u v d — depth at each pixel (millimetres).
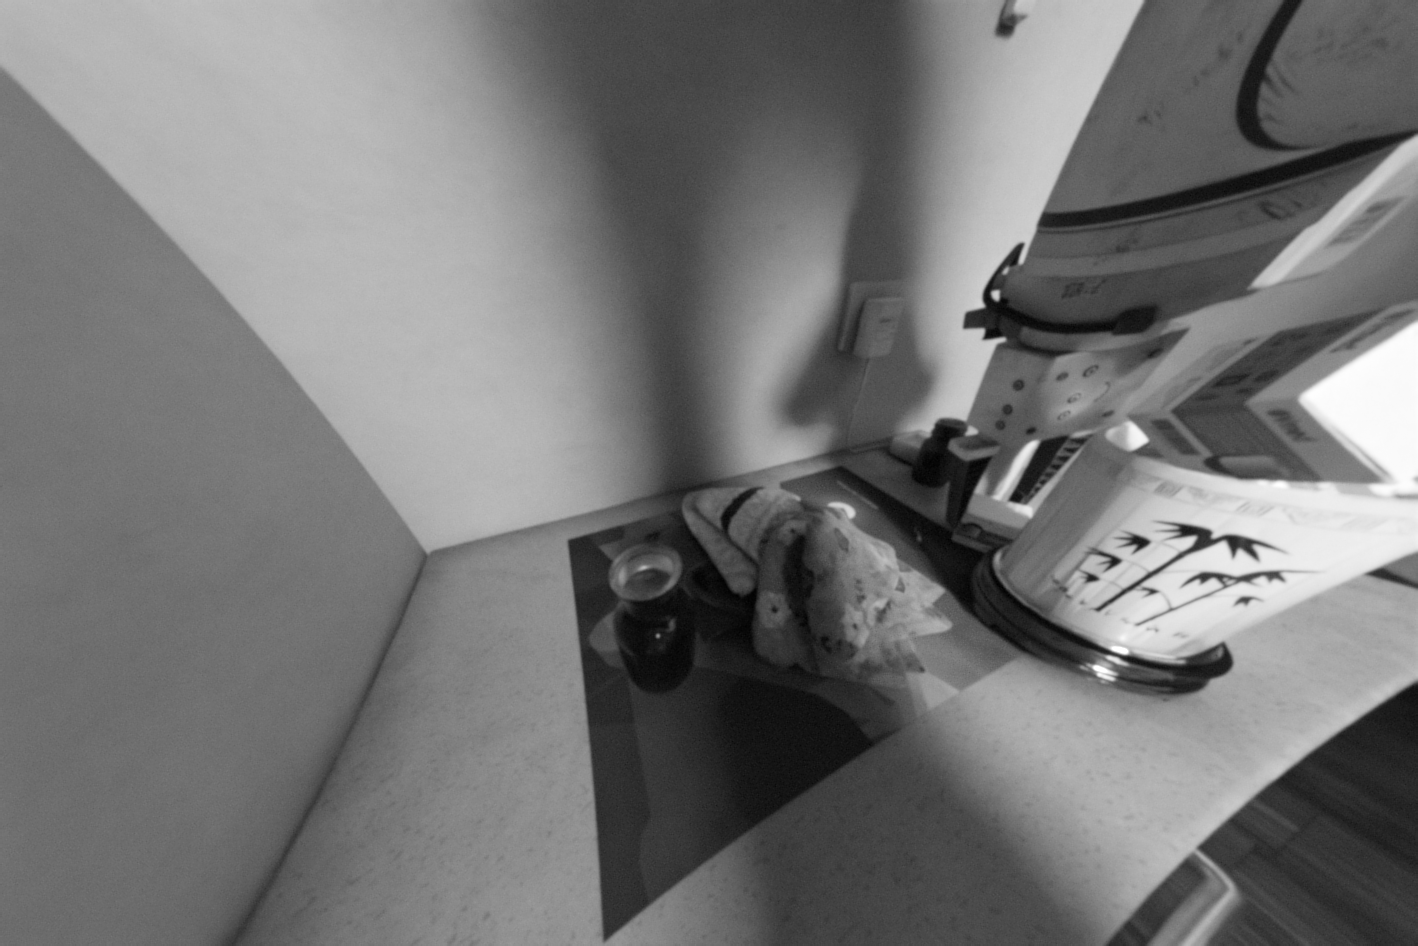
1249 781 217
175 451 194
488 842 189
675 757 214
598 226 301
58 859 145
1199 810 204
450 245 272
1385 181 675
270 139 228
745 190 332
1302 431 155
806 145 336
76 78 208
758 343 419
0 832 137
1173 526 194
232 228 238
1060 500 239
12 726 140
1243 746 229
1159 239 193
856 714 232
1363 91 135
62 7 202
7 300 168
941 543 374
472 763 216
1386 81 132
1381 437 151
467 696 249
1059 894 176
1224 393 166
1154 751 223
